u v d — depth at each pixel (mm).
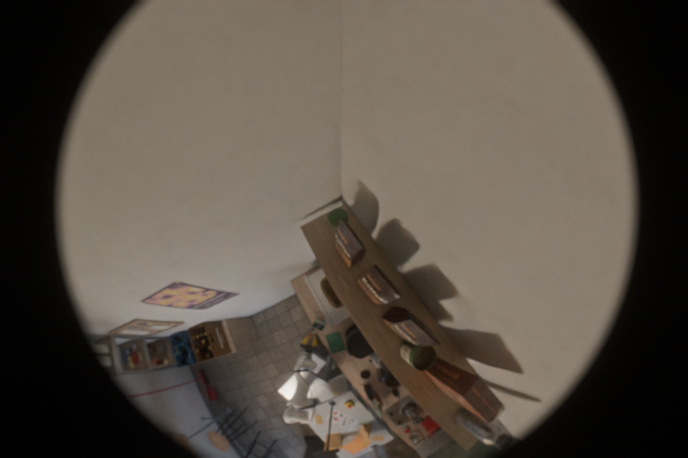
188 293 521
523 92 70
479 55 85
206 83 163
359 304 465
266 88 243
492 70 85
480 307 223
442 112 168
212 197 337
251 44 159
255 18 124
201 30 88
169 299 440
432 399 231
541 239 101
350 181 559
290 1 124
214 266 530
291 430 666
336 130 433
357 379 789
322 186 596
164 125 153
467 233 215
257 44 165
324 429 519
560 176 67
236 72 184
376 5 124
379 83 231
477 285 222
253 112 265
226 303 900
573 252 59
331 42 228
